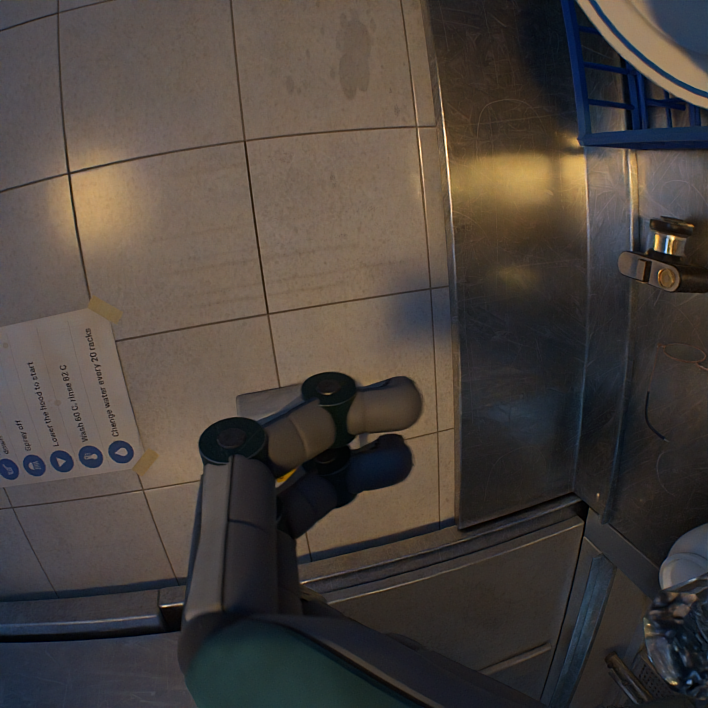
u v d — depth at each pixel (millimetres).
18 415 529
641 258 436
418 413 128
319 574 630
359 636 59
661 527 520
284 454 115
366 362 622
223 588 78
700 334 435
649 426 501
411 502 704
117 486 591
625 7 236
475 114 510
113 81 454
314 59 499
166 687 478
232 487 98
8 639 526
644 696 617
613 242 546
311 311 587
